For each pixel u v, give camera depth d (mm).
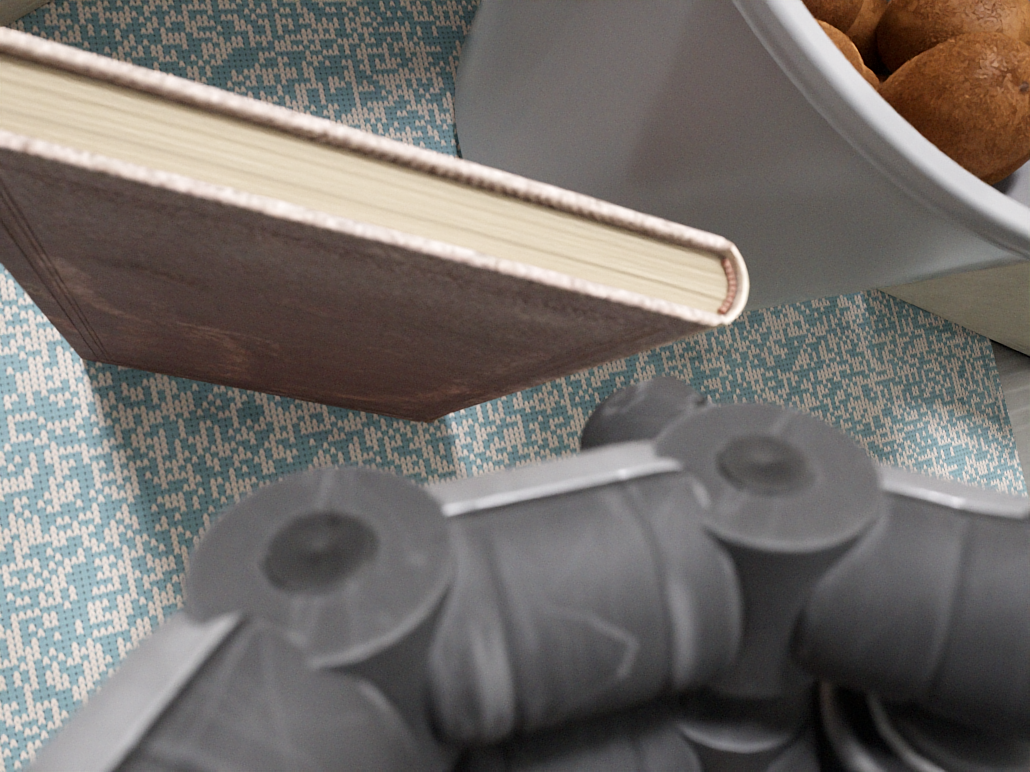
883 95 302
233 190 138
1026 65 263
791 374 472
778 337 472
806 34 182
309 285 180
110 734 55
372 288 176
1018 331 509
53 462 335
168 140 138
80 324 265
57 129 132
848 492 73
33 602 325
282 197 143
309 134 145
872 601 68
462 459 396
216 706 55
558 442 415
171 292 205
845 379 486
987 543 67
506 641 66
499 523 70
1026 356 546
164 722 54
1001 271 437
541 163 330
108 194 141
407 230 151
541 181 339
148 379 352
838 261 269
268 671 58
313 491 75
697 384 449
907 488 74
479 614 66
